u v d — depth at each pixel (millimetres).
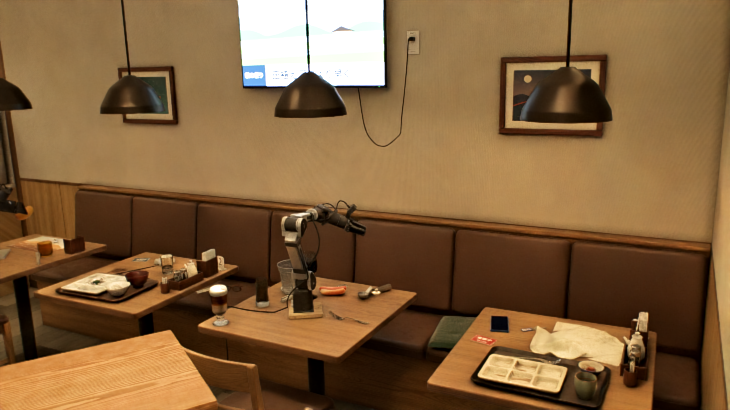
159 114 4237
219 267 3391
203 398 1529
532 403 1972
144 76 4230
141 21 4161
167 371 1671
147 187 4446
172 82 4117
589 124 2984
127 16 4209
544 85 2108
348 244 3605
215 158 4105
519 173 3199
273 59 3662
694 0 2698
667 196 2902
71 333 4350
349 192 3687
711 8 2675
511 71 3102
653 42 2802
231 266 3421
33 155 4958
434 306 3387
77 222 4651
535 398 2001
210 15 3892
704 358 2617
